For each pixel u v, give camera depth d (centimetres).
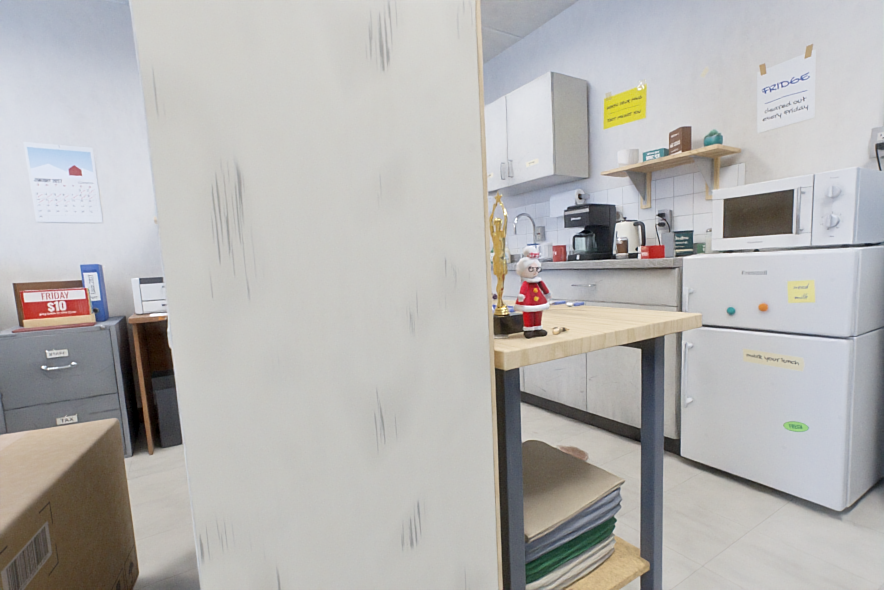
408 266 56.6
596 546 96.1
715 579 125.0
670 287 191.3
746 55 209.3
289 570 50.9
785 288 153.8
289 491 50.3
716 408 178.0
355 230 52.5
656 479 95.0
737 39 211.8
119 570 122.2
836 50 182.6
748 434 168.7
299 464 50.8
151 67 40.9
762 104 205.5
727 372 173.0
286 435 49.8
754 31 205.7
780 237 166.2
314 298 50.5
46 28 250.3
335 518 53.5
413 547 59.7
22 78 246.3
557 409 266.8
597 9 274.7
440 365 60.1
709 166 223.7
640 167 238.6
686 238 228.5
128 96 271.1
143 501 184.3
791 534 143.2
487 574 67.1
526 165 293.3
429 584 61.5
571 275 238.2
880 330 156.5
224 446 46.4
